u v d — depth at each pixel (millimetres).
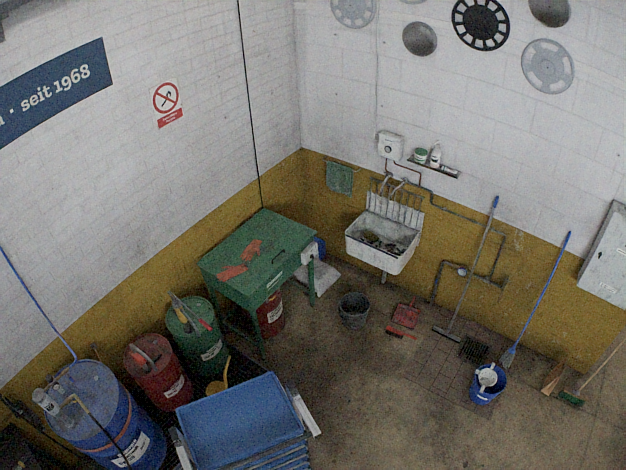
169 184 2578
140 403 2892
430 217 3229
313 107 3312
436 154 2742
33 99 1541
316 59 2980
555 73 1862
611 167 1936
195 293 3250
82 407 1777
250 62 2703
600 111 1800
